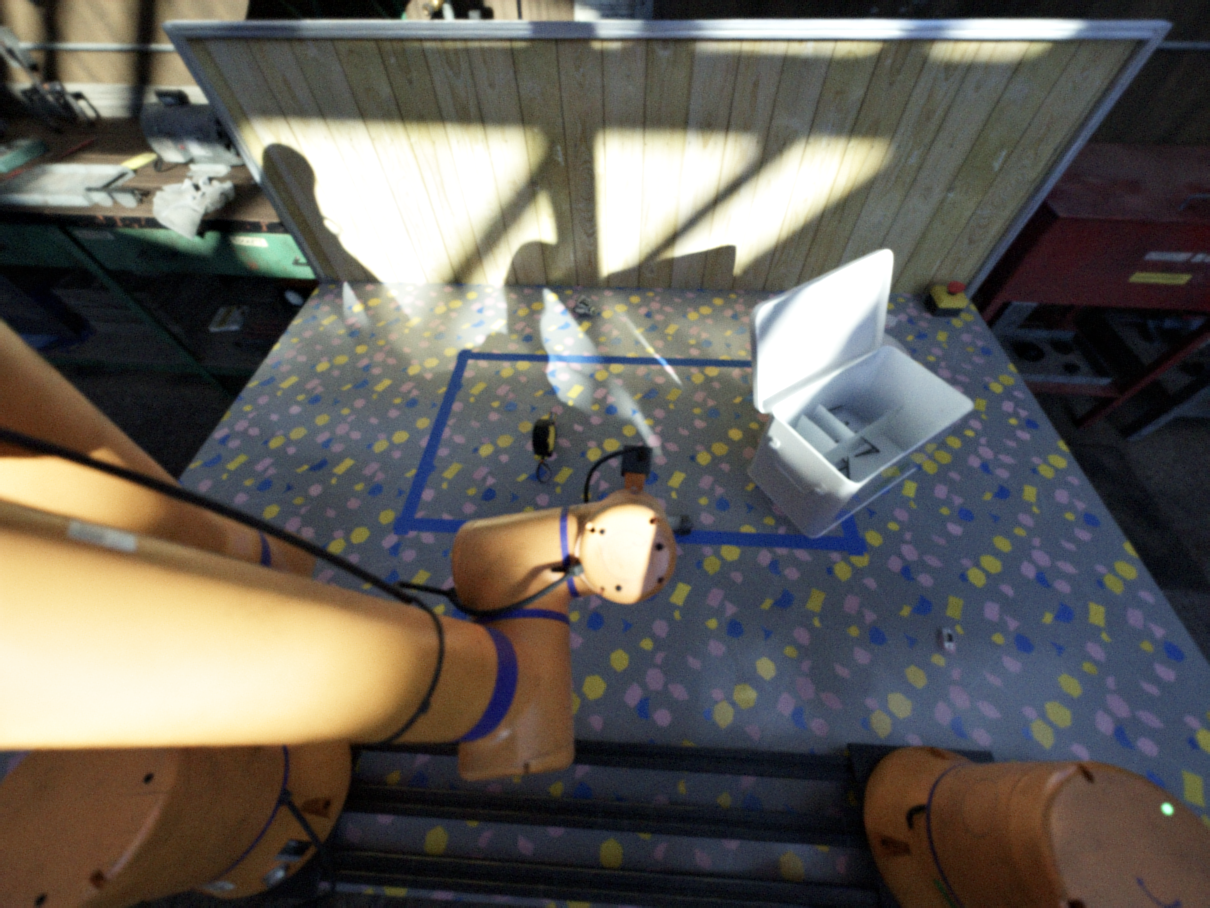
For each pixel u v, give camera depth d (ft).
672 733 2.242
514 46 2.961
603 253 4.113
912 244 3.893
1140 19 4.380
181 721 0.663
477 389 3.617
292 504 3.021
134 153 5.189
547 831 2.030
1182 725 2.240
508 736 1.202
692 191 3.636
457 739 1.126
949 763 1.831
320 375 3.727
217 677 0.678
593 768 2.163
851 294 2.749
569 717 1.328
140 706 0.619
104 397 6.957
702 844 1.999
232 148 4.729
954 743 2.206
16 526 0.558
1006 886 1.311
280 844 1.757
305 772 1.861
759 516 2.934
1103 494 5.756
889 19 4.538
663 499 3.014
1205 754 2.170
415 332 4.030
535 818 1.980
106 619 0.586
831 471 2.395
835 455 2.976
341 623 0.855
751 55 2.934
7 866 1.200
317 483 3.116
